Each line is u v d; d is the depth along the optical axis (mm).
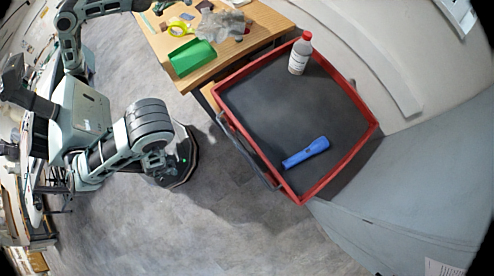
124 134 273
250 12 664
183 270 1181
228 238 1243
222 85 571
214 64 605
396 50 327
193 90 693
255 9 668
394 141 485
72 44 269
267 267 1148
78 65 380
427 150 244
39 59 1747
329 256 1108
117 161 315
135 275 1160
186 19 686
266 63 613
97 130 452
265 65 611
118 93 1654
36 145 235
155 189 1378
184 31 627
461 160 92
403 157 351
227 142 1418
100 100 521
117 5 261
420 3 115
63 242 1247
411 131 396
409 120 426
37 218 505
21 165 637
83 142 367
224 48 620
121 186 1407
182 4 735
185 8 719
